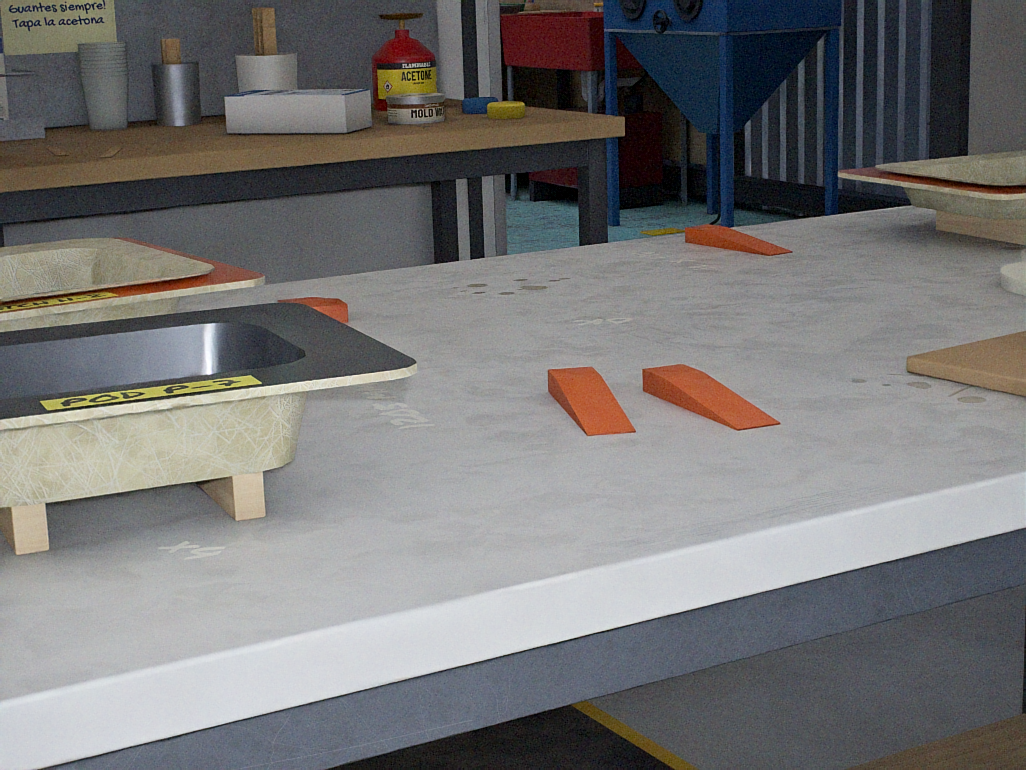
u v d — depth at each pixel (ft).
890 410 4.029
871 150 25.825
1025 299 5.222
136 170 9.256
